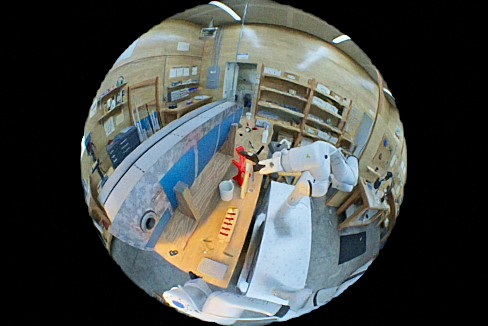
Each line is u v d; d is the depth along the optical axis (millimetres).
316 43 1159
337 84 1768
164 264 689
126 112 1040
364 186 915
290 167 357
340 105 2109
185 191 391
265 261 500
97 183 511
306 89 2287
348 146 2649
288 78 1949
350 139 2245
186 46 1442
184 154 401
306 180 620
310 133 2595
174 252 371
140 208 206
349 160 379
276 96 2693
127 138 1007
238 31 1523
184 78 2188
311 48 1374
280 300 231
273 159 400
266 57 2029
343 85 1678
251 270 743
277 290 280
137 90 1062
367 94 1281
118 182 209
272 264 481
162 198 315
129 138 1057
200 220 570
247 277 716
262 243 601
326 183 540
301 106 2636
